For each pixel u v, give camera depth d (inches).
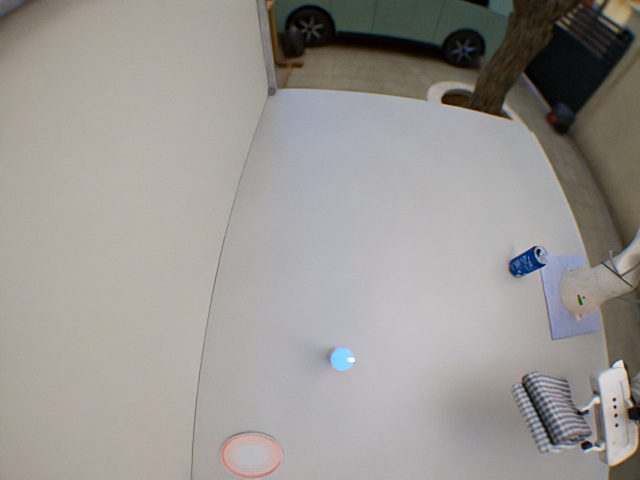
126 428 9.82
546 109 106.39
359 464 16.91
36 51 4.40
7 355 4.31
